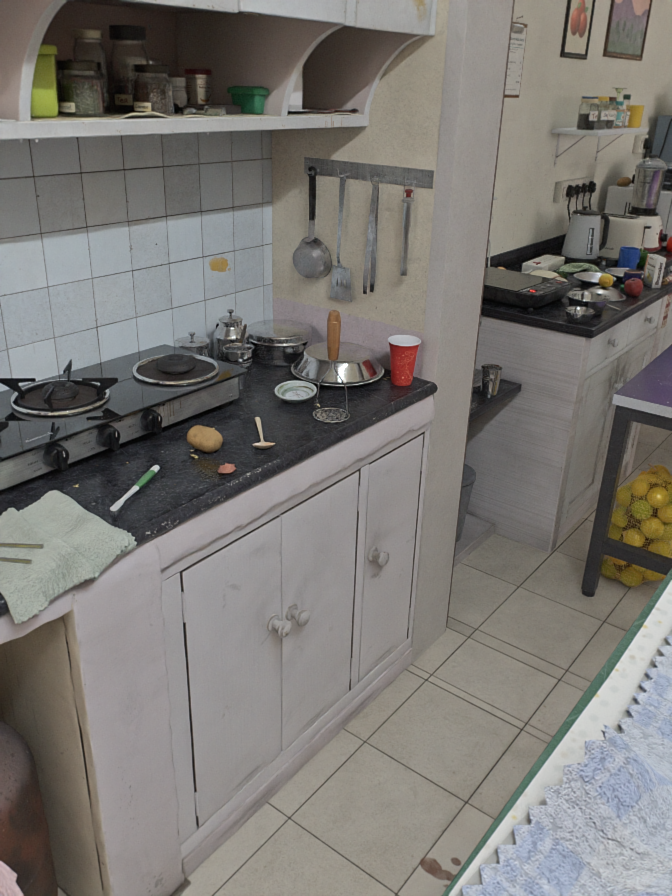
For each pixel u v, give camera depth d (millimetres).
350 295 1997
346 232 1968
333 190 1952
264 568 1597
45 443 1366
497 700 2193
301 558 1696
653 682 296
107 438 1454
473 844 1775
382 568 2012
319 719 1970
